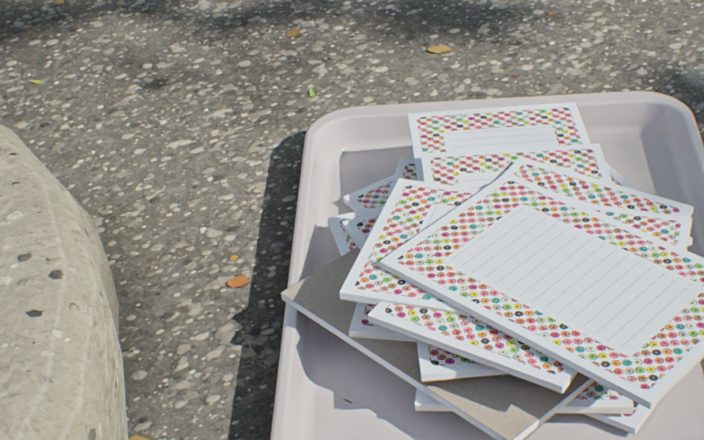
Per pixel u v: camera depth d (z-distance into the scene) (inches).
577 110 41.86
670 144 42.94
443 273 33.97
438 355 32.84
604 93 43.95
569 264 33.98
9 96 49.78
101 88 49.61
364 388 34.88
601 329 31.78
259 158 44.61
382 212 36.79
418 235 35.41
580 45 49.10
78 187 44.14
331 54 50.16
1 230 11.93
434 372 32.33
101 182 44.26
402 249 34.93
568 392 32.39
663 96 43.48
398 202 37.15
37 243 11.75
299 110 46.96
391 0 53.47
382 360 33.89
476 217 35.95
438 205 36.92
